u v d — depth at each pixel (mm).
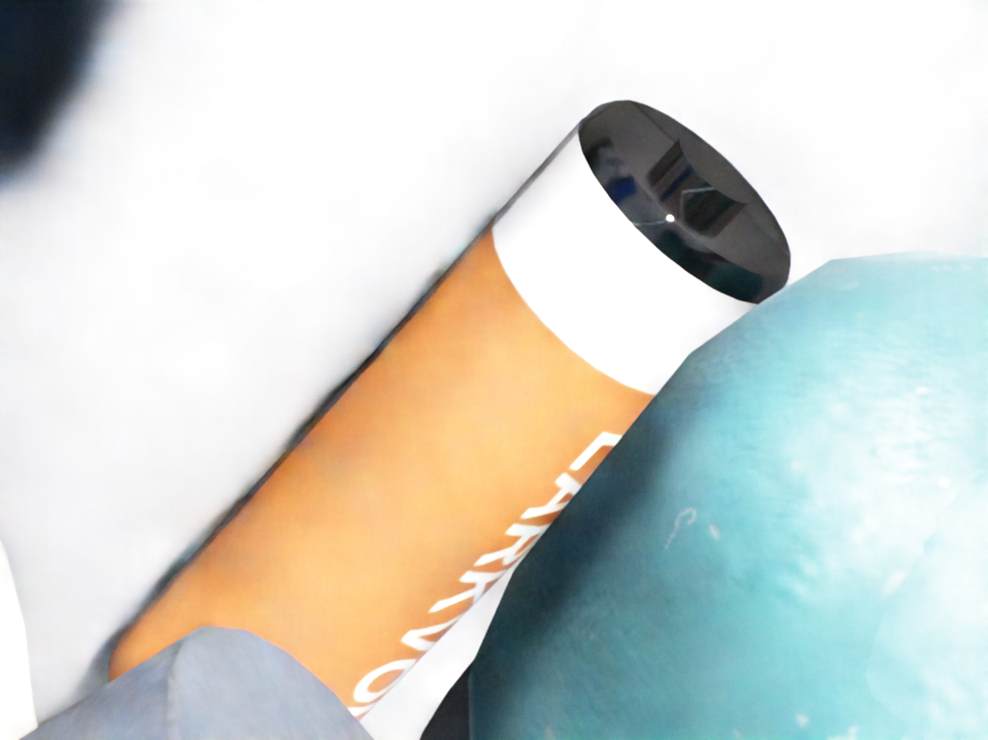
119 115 150
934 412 67
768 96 141
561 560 76
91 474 160
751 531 67
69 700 168
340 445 142
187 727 71
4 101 151
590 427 136
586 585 74
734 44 140
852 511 66
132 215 152
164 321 155
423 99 145
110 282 155
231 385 156
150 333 155
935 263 72
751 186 141
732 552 67
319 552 142
